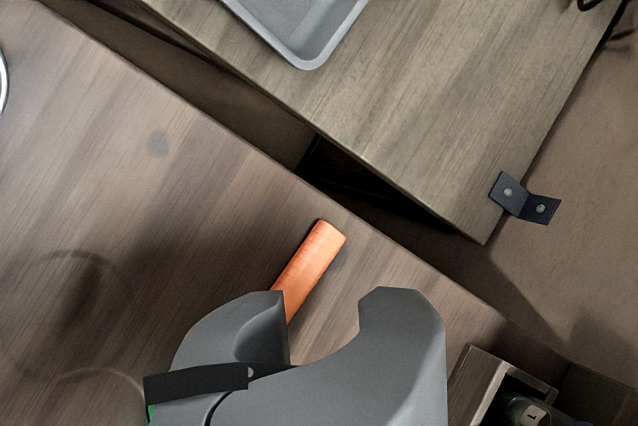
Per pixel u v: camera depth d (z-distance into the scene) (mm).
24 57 370
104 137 391
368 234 463
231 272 431
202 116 410
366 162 639
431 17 641
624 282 585
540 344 534
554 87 706
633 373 541
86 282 399
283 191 436
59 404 403
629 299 574
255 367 222
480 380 482
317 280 440
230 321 253
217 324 251
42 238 386
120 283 406
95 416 412
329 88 613
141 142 399
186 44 930
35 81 373
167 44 956
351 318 468
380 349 225
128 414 419
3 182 375
